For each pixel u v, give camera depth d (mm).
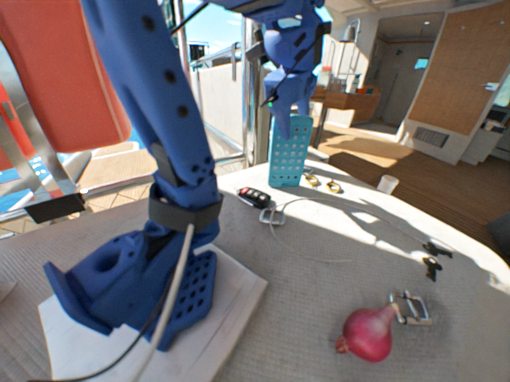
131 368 87
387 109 3974
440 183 1454
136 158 3525
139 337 71
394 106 3818
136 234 107
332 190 299
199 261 149
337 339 111
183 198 105
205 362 97
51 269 69
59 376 72
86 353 87
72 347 87
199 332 112
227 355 102
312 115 4379
